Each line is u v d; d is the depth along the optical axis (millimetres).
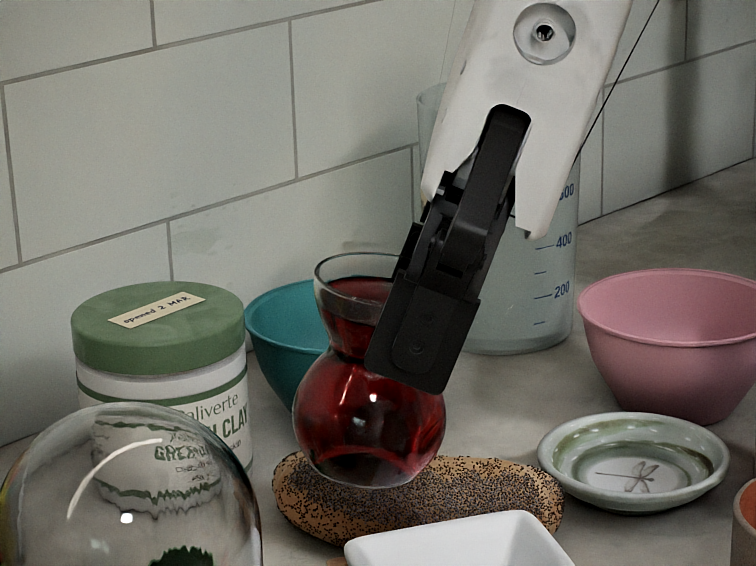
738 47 1346
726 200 1298
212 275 1009
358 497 792
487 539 735
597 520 833
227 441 850
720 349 885
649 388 904
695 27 1298
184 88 961
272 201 1030
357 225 1087
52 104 901
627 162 1276
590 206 1256
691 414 914
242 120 998
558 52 584
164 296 872
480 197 573
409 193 1114
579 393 974
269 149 1018
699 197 1307
